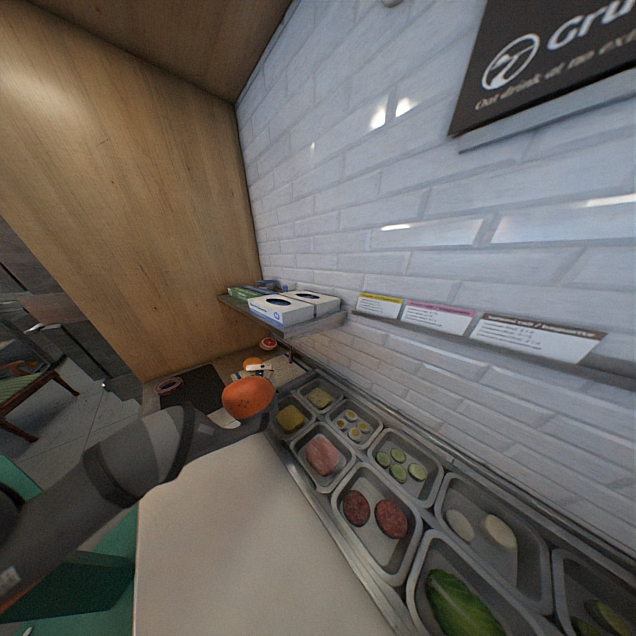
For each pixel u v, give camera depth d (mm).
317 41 374
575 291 254
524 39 204
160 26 419
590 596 325
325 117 419
